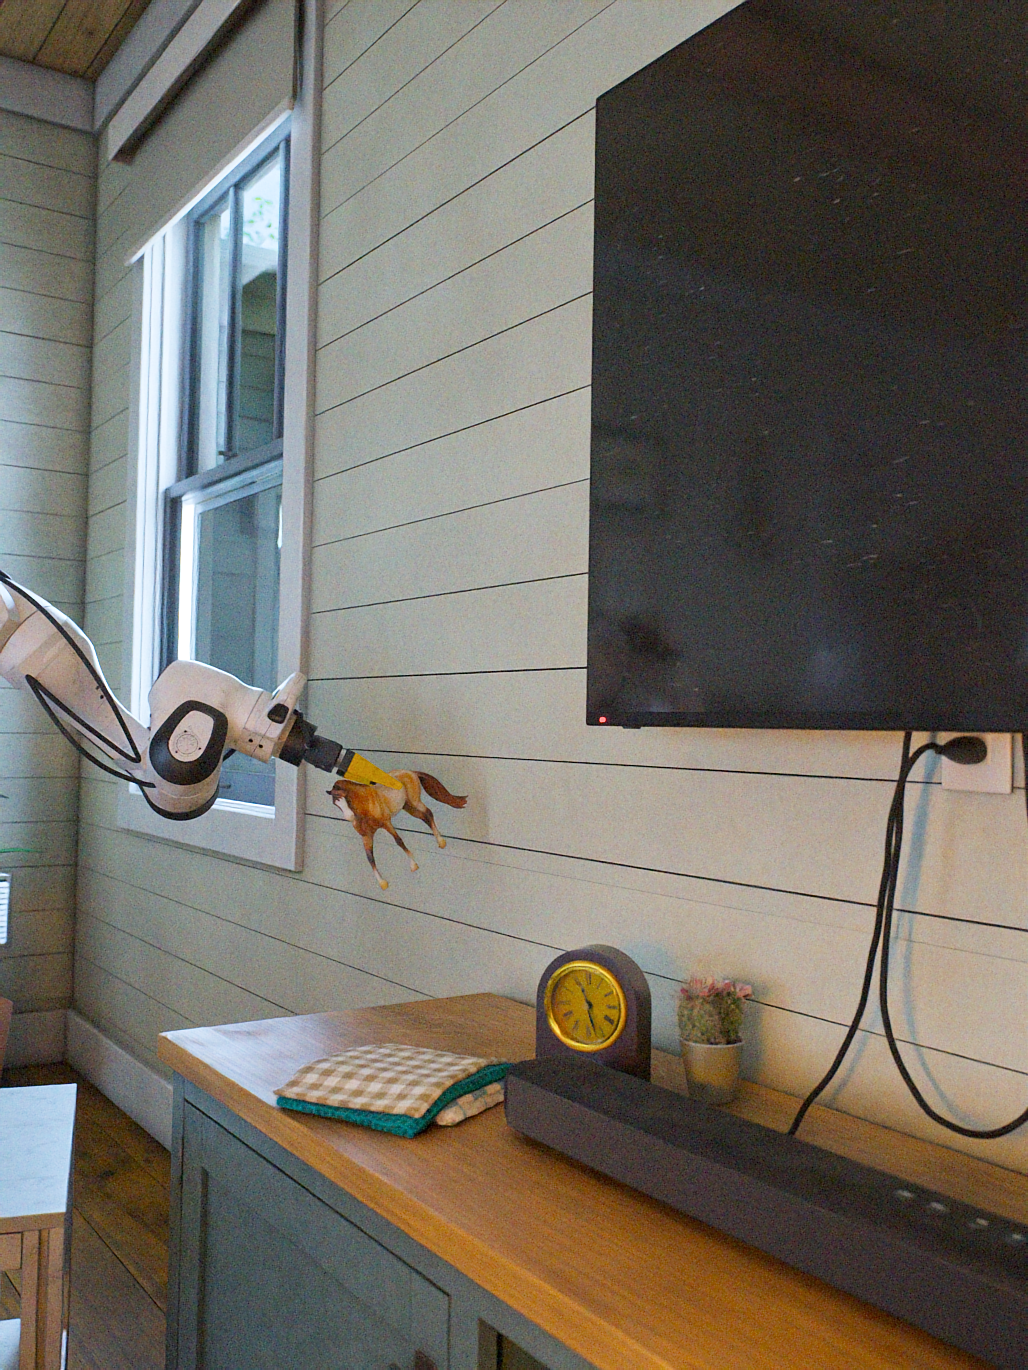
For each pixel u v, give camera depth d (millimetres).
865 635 1068
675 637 1269
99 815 3317
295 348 2325
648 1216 935
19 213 3432
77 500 3504
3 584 1616
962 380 997
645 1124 960
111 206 3425
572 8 1668
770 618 1161
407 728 1968
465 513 1847
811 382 1129
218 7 2512
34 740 3427
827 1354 733
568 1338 794
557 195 1682
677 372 1280
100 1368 1819
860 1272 777
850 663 1081
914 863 1167
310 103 2307
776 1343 745
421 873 1916
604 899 1545
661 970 1454
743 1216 861
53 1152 1431
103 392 3426
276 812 2322
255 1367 1260
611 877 1536
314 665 2255
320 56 2316
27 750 3416
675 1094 1021
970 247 995
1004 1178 1028
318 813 2221
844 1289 787
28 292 3446
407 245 2024
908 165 1048
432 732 1904
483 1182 998
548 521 1672
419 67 2011
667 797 1456
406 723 1971
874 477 1066
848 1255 786
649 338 1319
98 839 3318
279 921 2344
